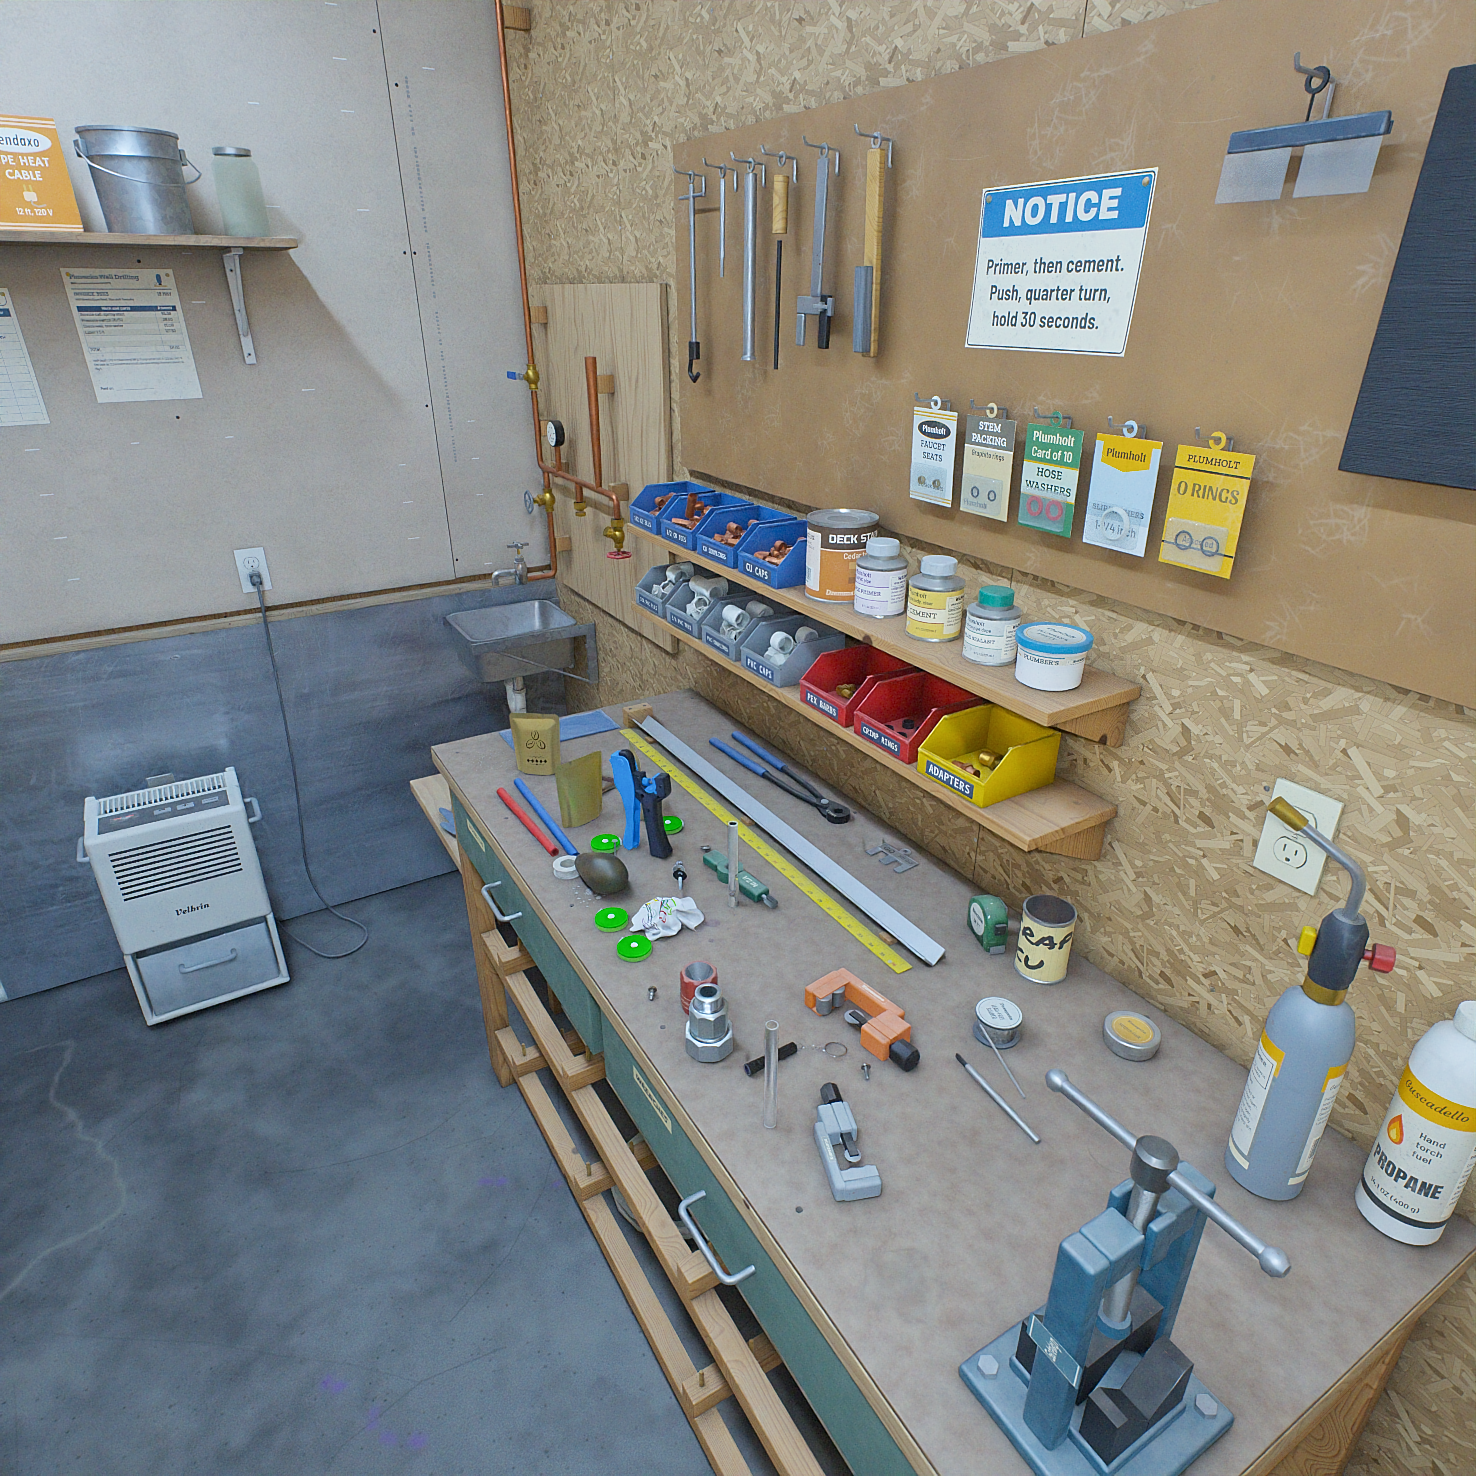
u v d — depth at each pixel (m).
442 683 2.840
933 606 1.271
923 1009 1.239
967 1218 0.961
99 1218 1.952
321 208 2.271
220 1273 1.842
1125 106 0.986
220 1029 2.447
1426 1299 0.894
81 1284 1.824
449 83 2.312
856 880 1.471
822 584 1.443
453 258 2.458
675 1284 1.359
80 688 2.357
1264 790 1.045
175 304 2.194
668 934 1.369
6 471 2.149
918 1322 0.865
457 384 2.577
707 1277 1.314
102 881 2.237
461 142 2.371
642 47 1.796
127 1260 1.868
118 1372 1.676
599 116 2.001
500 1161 2.074
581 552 2.608
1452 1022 0.875
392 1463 1.544
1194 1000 1.191
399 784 2.889
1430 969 0.938
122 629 2.393
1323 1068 0.895
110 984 2.607
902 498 1.418
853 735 1.419
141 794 2.392
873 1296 0.887
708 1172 1.077
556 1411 1.614
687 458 1.964
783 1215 0.964
